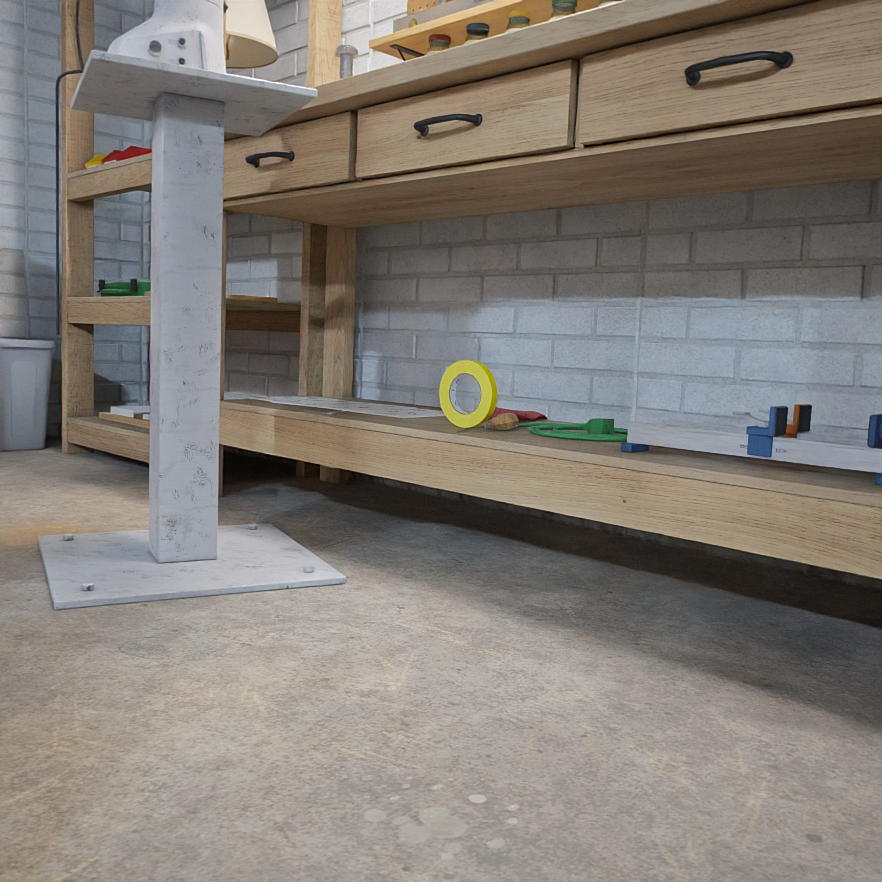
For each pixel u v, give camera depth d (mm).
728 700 1043
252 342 2908
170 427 1481
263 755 856
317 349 2551
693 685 1086
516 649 1188
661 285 1844
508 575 1571
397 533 1875
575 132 1378
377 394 2487
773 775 860
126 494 2184
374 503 2209
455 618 1311
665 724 968
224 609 1305
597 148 1346
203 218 1466
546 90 1385
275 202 1976
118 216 3320
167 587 1362
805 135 1179
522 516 2124
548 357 2060
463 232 2228
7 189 3031
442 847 713
